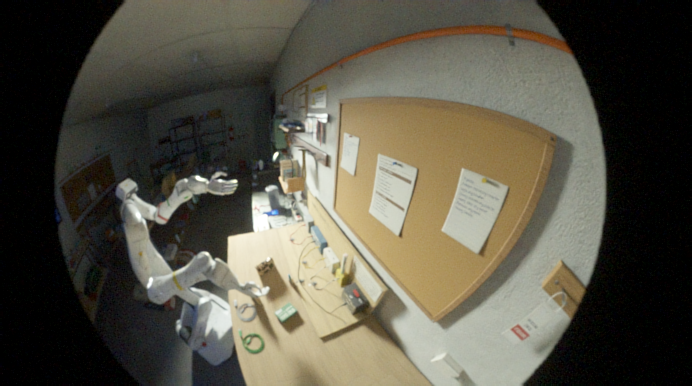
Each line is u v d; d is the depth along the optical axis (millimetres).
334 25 509
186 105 3006
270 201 1543
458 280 246
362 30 381
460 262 248
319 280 787
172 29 346
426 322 325
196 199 2403
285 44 1345
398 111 361
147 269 256
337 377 313
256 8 573
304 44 881
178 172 2001
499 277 156
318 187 1035
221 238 1998
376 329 527
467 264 230
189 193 622
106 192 866
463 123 217
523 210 124
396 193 423
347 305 627
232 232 2156
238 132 4085
